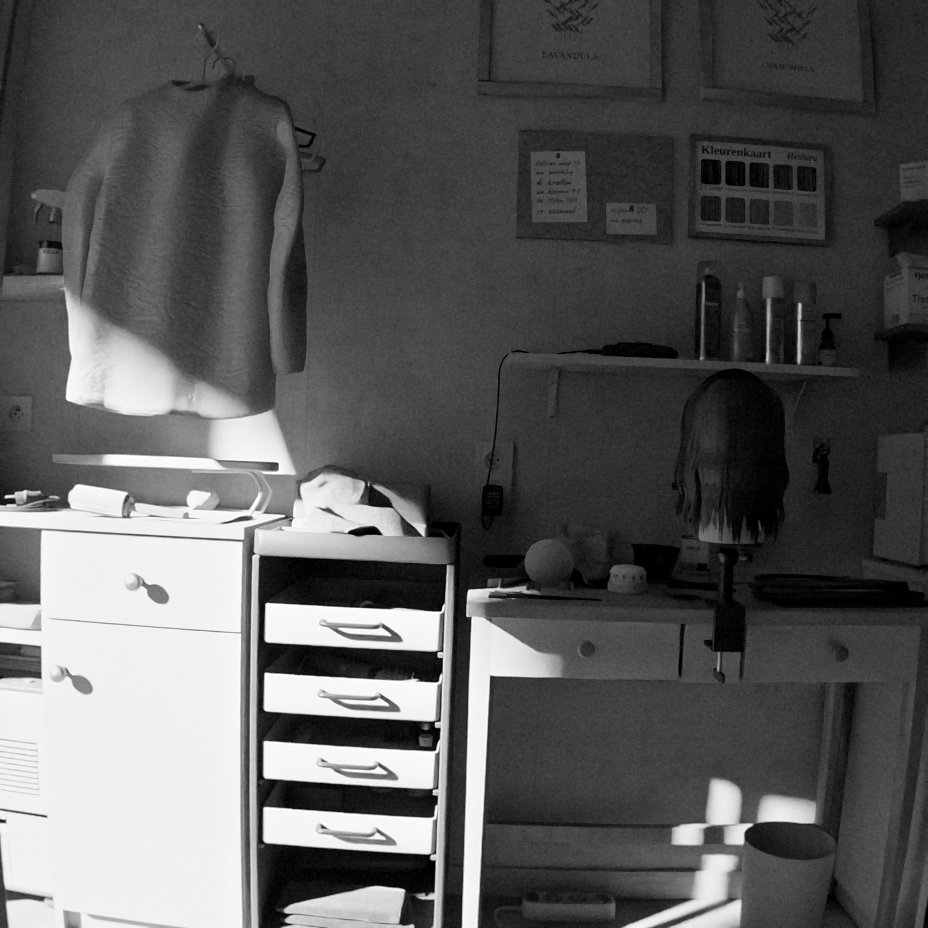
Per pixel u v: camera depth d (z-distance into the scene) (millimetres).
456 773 1790
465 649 1789
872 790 1617
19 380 1813
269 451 1798
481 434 1786
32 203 1811
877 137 1760
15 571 1793
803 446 1768
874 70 1759
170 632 1463
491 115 1782
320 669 1681
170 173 1473
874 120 1760
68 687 1469
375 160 1789
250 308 1486
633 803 1780
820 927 1619
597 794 1782
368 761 1422
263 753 1428
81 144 1807
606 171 1764
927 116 1756
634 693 1779
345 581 1760
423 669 1755
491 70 1772
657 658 1375
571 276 1779
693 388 1774
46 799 1529
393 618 1419
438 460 1788
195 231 1482
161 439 1804
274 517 1698
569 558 1478
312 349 1795
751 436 1226
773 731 1772
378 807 1608
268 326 1501
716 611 1288
